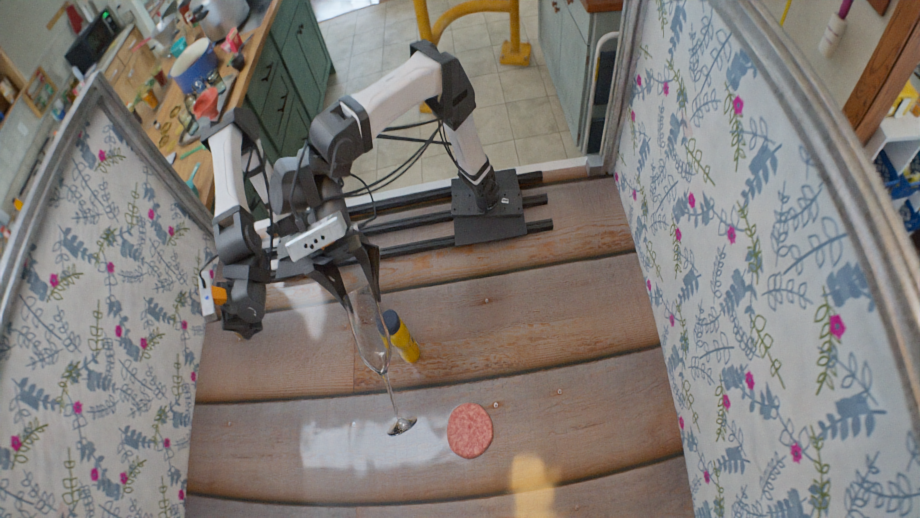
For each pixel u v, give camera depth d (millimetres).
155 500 699
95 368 598
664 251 791
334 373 924
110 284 674
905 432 202
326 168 562
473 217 1036
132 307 741
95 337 611
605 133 986
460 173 919
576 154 2247
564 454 782
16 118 1714
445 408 859
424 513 764
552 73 2362
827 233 317
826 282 324
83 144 595
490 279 982
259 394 920
